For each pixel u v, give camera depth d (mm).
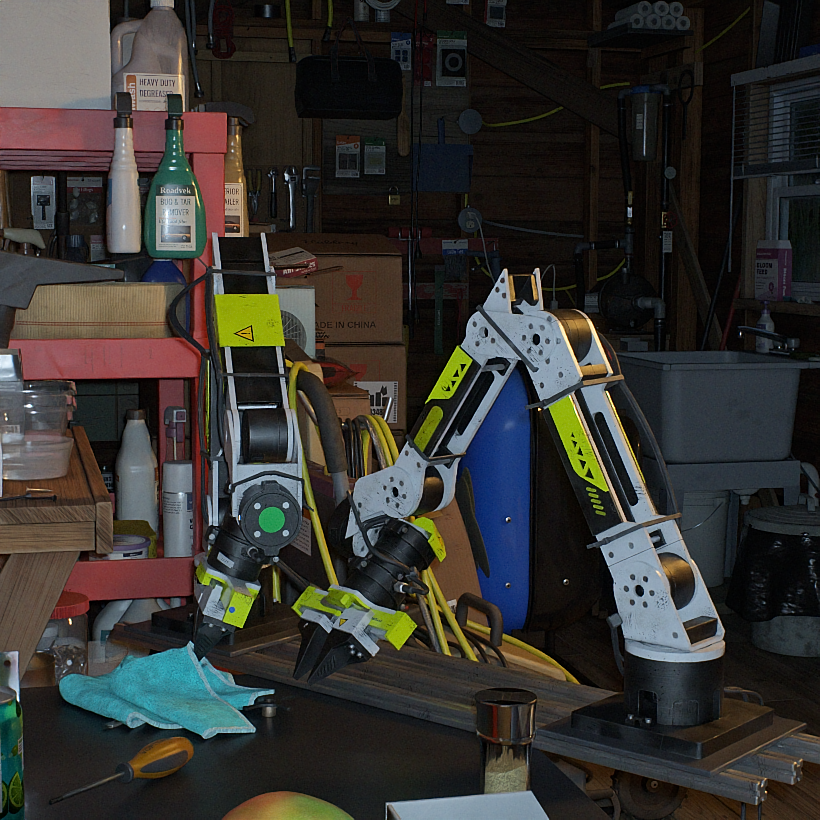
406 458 1646
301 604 1725
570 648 4771
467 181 6552
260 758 1474
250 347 1665
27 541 1785
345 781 1412
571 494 3315
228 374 1626
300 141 6445
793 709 4152
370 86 6197
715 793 1380
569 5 6726
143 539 2849
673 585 1462
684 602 1487
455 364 1587
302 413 2770
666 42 6422
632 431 3301
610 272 6900
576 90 6653
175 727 1563
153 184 2653
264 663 1741
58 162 3192
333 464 2441
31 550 1787
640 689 1461
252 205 6344
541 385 1528
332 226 6574
